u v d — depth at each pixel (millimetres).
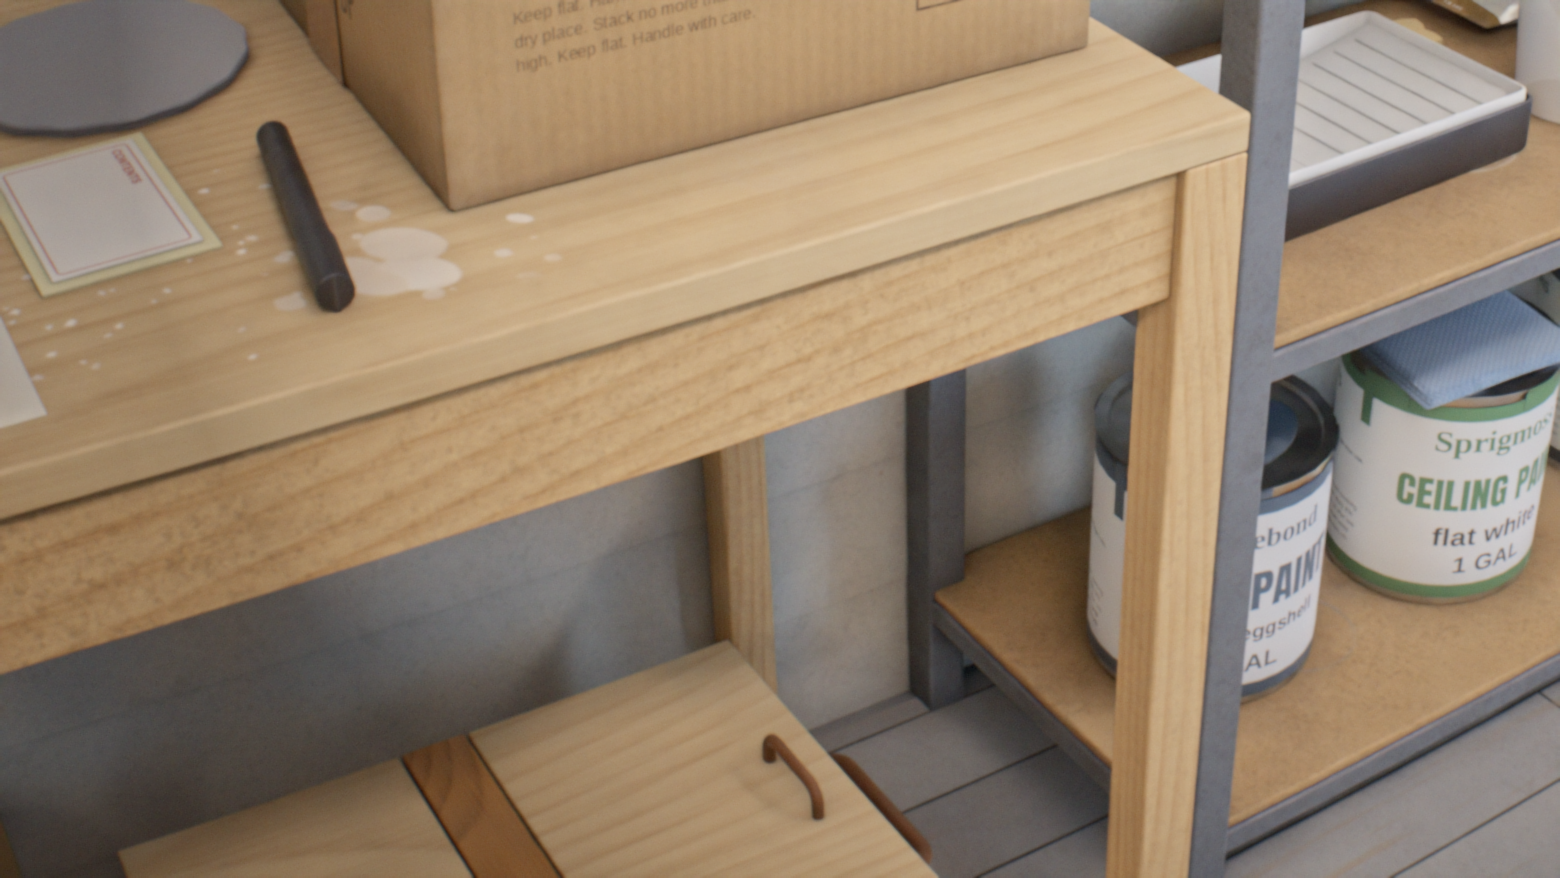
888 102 946
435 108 816
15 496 654
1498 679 1560
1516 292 2005
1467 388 1567
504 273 793
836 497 1570
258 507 722
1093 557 1537
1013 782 1596
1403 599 1638
